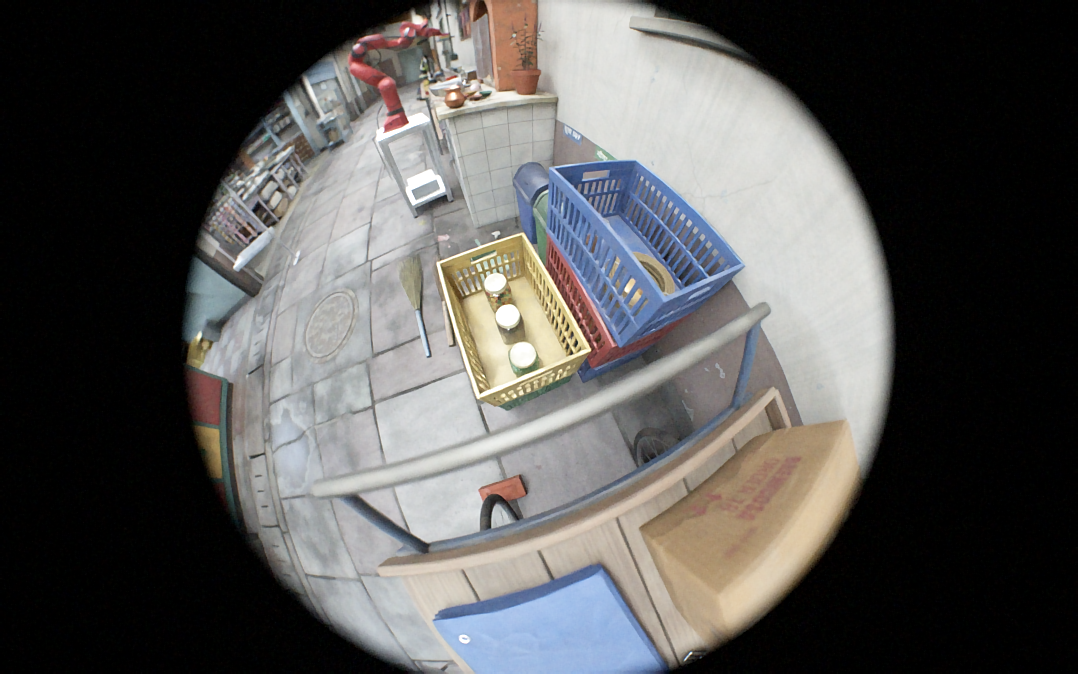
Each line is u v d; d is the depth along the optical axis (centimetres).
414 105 381.3
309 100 188.6
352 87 361.6
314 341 126.7
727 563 12.6
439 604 23.0
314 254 161.4
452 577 25.8
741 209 42.2
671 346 96.5
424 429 109.0
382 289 141.8
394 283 143.5
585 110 76.3
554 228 78.1
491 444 22.3
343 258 156.0
